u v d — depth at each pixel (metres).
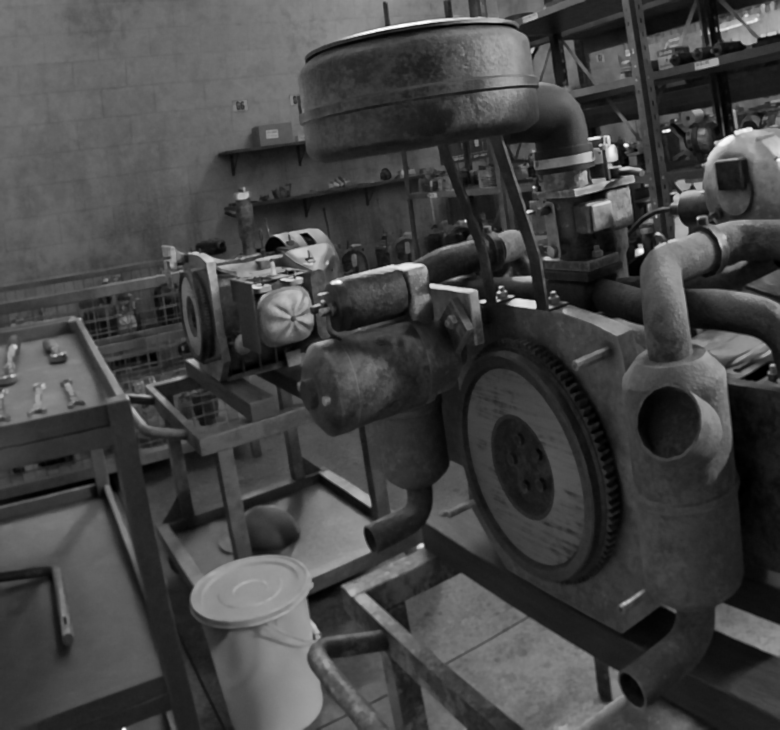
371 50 0.642
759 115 2.754
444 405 0.965
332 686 0.684
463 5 7.750
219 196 6.018
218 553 1.896
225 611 1.346
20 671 0.803
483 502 0.800
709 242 0.681
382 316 0.742
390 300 0.742
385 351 0.709
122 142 5.618
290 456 2.317
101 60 5.606
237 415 3.166
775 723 0.511
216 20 6.215
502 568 0.844
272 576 1.478
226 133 6.131
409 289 0.759
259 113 6.326
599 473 0.649
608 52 8.893
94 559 1.129
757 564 0.589
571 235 0.800
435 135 0.636
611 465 0.653
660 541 0.541
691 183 10.366
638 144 3.011
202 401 2.936
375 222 6.818
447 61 0.642
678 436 0.509
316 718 1.365
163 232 5.705
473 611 1.729
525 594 0.800
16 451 0.733
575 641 0.727
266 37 6.460
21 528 1.249
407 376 0.708
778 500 0.572
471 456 0.817
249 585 1.448
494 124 0.657
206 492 2.670
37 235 5.133
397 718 0.914
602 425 0.671
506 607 1.727
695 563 0.527
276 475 2.793
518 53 0.696
